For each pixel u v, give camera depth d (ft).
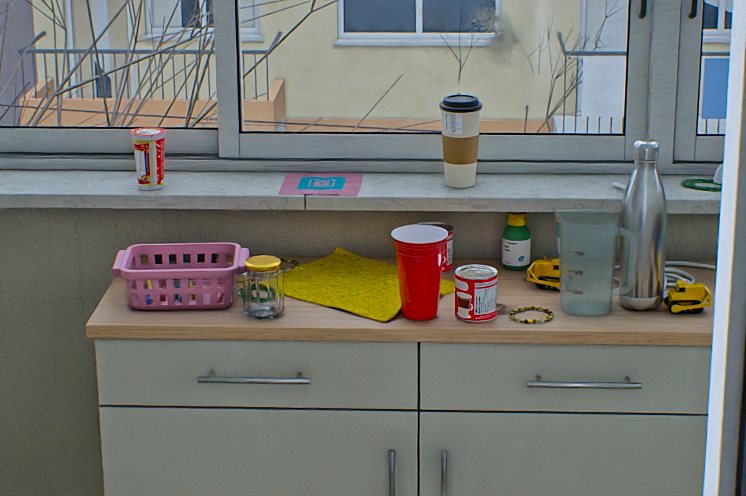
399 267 9.500
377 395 9.611
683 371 9.467
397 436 9.684
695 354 9.432
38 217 10.753
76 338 11.001
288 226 10.684
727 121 4.596
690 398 9.516
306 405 9.654
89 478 11.314
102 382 9.676
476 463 9.711
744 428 4.675
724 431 4.700
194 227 10.719
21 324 10.990
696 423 9.561
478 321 9.517
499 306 9.785
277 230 10.696
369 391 9.606
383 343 9.510
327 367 9.574
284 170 10.812
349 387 9.605
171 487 9.863
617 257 10.633
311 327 9.473
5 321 10.990
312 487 9.814
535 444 9.654
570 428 9.612
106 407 9.725
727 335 4.612
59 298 10.919
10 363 11.081
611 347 9.445
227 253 10.762
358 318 9.607
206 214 10.688
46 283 10.892
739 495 4.739
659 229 9.523
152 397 9.689
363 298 9.872
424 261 9.410
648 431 9.592
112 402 9.712
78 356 11.040
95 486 11.330
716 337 4.761
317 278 10.255
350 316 9.639
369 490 9.801
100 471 11.293
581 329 9.412
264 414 9.685
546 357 9.484
